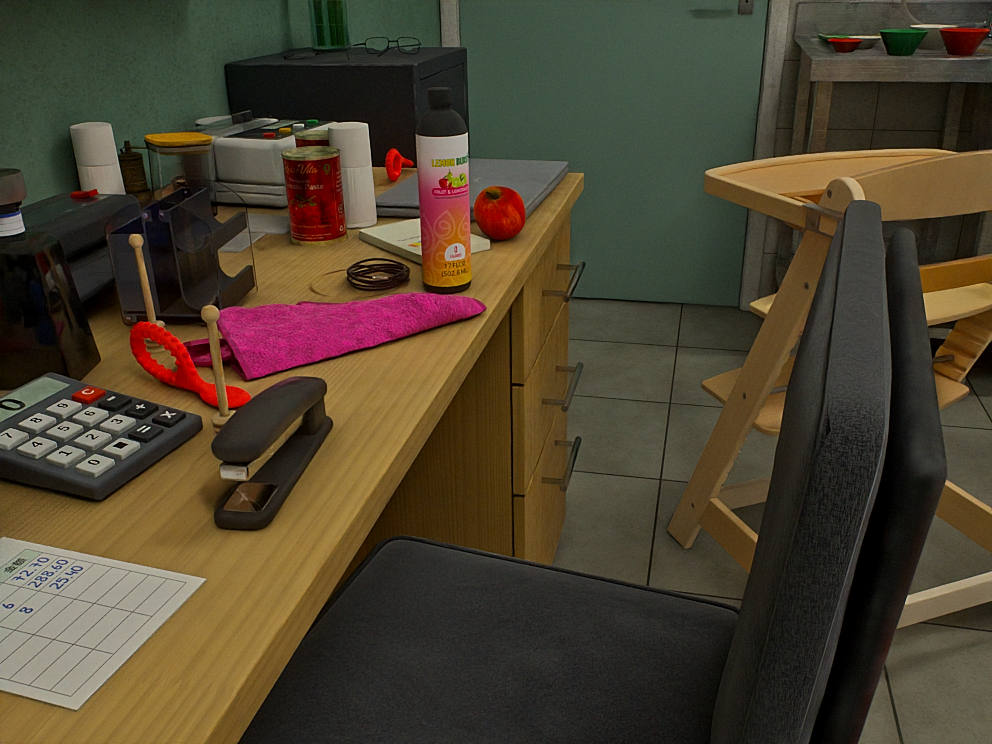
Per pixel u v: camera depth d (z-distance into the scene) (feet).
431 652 2.892
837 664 1.510
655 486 6.627
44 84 3.936
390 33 8.033
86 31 4.172
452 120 2.953
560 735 2.538
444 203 3.035
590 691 2.692
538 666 2.808
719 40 8.933
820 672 1.439
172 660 1.508
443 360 2.641
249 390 2.476
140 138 4.628
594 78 9.345
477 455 4.269
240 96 5.401
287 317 2.726
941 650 5.003
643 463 6.935
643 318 9.774
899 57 6.804
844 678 1.441
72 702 1.420
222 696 1.431
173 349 2.426
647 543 5.976
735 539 5.277
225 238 2.900
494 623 3.014
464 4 9.337
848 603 1.545
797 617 1.358
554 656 2.847
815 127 7.204
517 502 4.333
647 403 7.881
